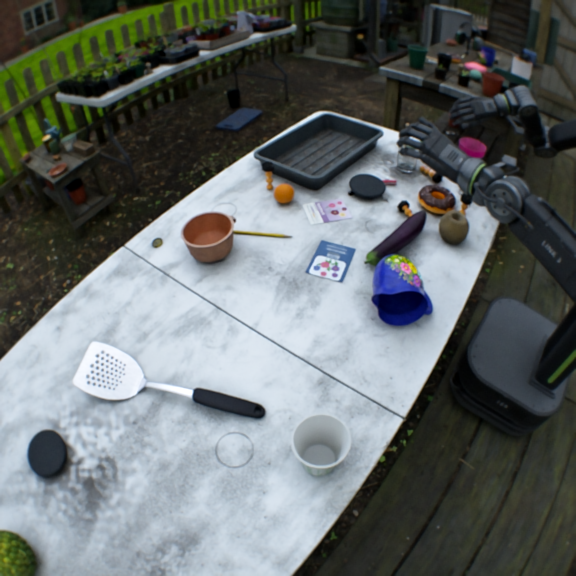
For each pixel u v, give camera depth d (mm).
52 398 651
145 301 800
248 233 912
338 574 998
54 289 1852
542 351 1185
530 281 1745
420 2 4343
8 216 2381
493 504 1090
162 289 819
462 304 758
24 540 434
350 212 954
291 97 3230
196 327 752
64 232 2159
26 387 664
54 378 680
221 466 575
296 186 1033
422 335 716
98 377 658
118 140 2923
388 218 935
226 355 710
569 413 1263
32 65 7371
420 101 1626
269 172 986
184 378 681
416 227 852
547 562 880
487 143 2158
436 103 1579
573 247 434
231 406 622
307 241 892
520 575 881
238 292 804
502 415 1207
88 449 587
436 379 1450
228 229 875
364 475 556
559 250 453
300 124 1284
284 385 667
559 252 454
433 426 1320
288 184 1041
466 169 534
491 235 890
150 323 763
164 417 632
